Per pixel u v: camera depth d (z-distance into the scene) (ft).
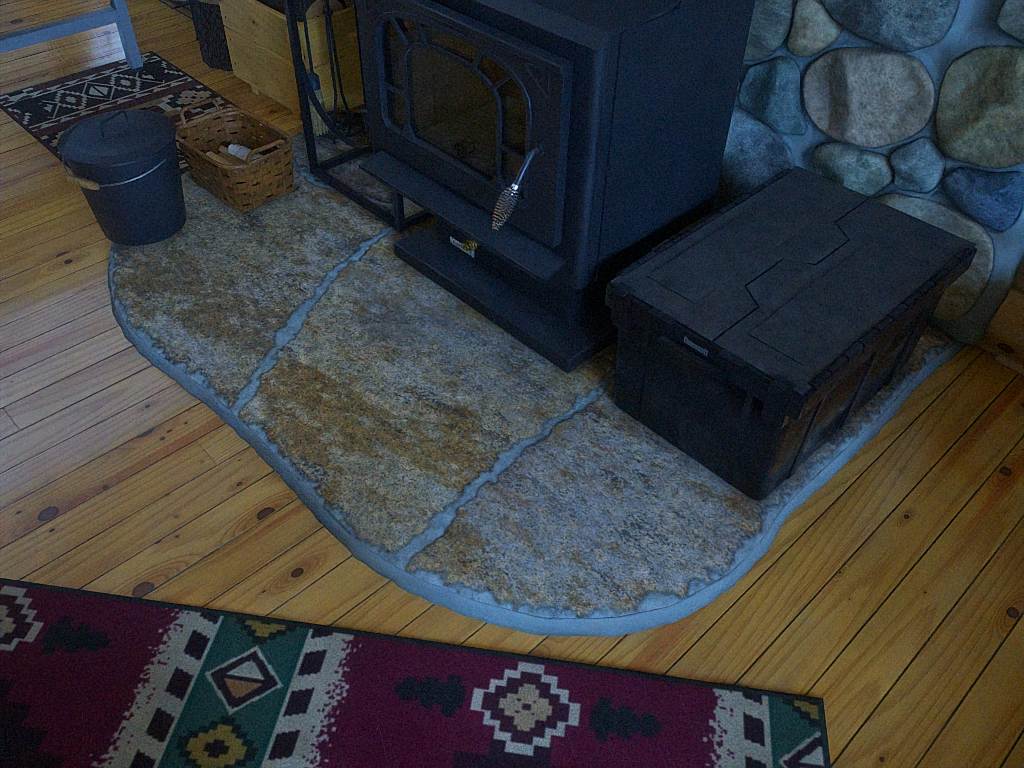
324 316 6.555
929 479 5.701
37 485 5.543
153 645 4.728
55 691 4.530
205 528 5.323
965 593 5.078
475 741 4.376
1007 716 4.540
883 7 5.586
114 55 10.203
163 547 5.218
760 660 4.746
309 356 6.234
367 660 4.685
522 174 4.947
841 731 4.467
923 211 6.163
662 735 4.414
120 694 4.524
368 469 5.472
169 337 6.352
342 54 8.703
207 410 6.049
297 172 8.064
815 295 5.135
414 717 4.461
